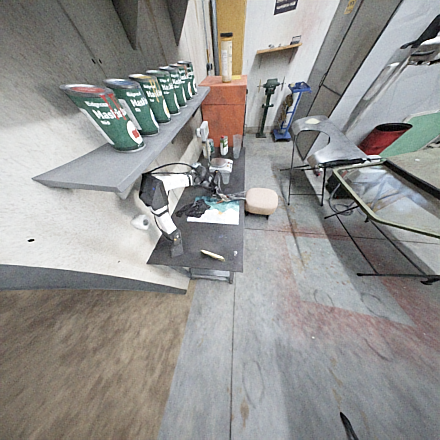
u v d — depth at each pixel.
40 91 0.383
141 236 0.675
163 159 0.824
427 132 2.493
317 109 2.782
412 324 1.276
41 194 0.371
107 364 1.156
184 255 0.745
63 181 0.352
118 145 0.438
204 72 1.617
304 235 1.798
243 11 1.842
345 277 1.469
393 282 1.456
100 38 0.521
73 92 0.353
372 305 1.333
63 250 0.412
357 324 1.248
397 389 1.082
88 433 1.018
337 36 2.621
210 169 1.260
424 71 2.060
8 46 0.358
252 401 1.014
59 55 0.422
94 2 0.523
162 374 1.094
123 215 0.568
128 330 1.254
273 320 1.242
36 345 1.276
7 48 0.357
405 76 2.069
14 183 0.342
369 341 1.195
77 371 1.159
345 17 2.542
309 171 2.765
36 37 0.394
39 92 0.381
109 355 1.181
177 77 0.734
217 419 0.986
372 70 2.004
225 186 1.150
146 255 0.724
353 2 2.438
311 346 1.156
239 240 0.796
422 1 1.741
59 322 1.345
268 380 1.058
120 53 0.583
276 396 1.025
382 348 1.179
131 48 0.634
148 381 1.085
